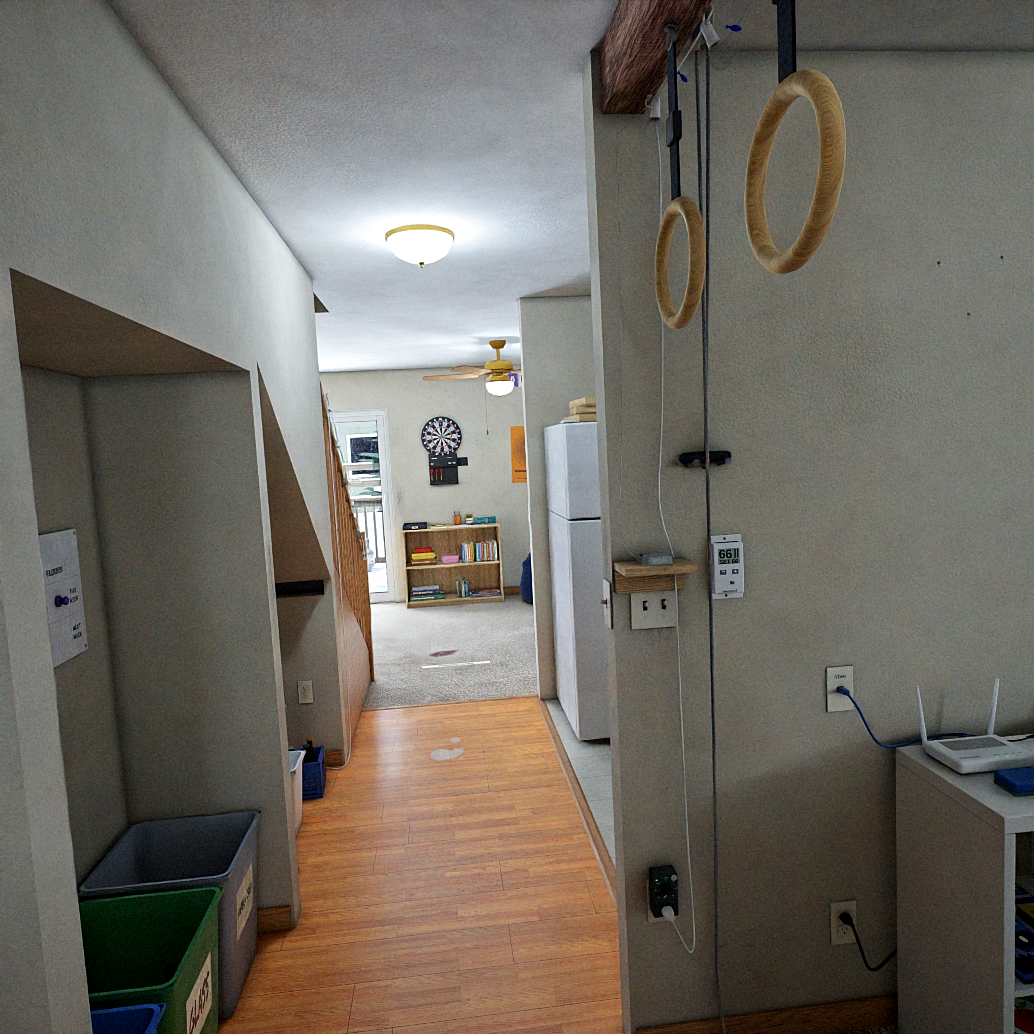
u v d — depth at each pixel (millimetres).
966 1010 1634
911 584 1848
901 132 1753
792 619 1822
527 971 2204
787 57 915
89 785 2151
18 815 984
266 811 2426
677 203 1315
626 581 1752
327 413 3842
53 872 1038
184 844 2348
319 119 1930
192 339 1777
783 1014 1894
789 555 1808
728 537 1784
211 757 2392
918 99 1751
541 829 3020
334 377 7568
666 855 1837
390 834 3043
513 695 4685
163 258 1616
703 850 1846
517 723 4200
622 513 1755
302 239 2972
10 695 970
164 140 1668
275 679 2396
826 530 1813
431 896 2602
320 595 3674
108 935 1927
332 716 3729
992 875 1528
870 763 1876
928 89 1751
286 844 2441
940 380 1813
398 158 2211
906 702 1873
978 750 1720
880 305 1781
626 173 1692
